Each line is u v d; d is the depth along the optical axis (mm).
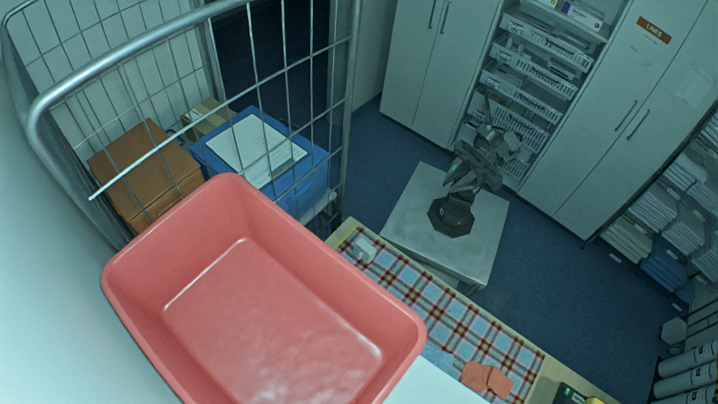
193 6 1105
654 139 1455
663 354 1795
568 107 1784
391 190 2442
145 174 976
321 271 427
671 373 1594
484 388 909
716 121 1163
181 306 464
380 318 399
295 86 3079
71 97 903
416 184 1522
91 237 603
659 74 1239
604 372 1735
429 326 1026
